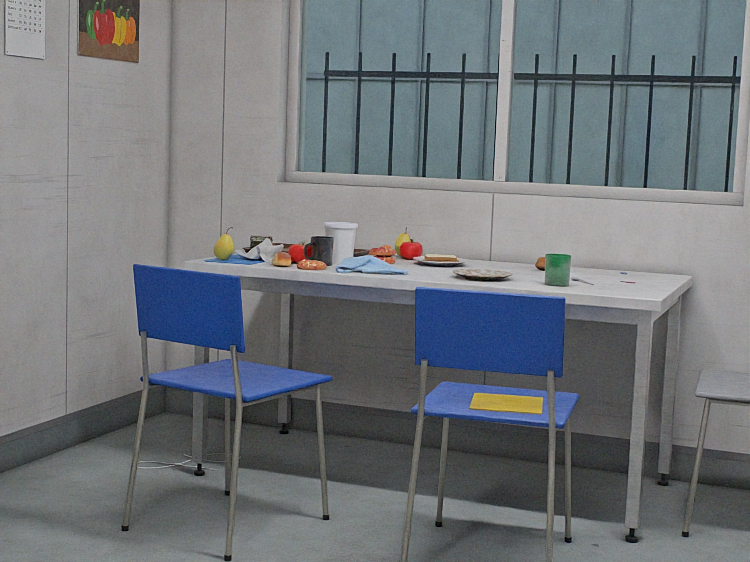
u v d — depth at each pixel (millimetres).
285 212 4814
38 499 3841
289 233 4816
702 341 4264
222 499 3913
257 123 4822
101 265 4585
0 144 3985
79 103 4376
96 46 4438
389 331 4698
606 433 4421
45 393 4318
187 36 4901
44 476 4096
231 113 4861
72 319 4437
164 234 4996
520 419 3206
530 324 3134
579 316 3634
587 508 3963
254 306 4905
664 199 4334
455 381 4617
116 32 4551
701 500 4103
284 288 3988
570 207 4391
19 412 4187
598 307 3610
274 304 4870
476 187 4587
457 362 3214
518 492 4117
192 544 3474
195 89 4910
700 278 4246
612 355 4386
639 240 4311
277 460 4409
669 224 4268
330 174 4803
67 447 4467
